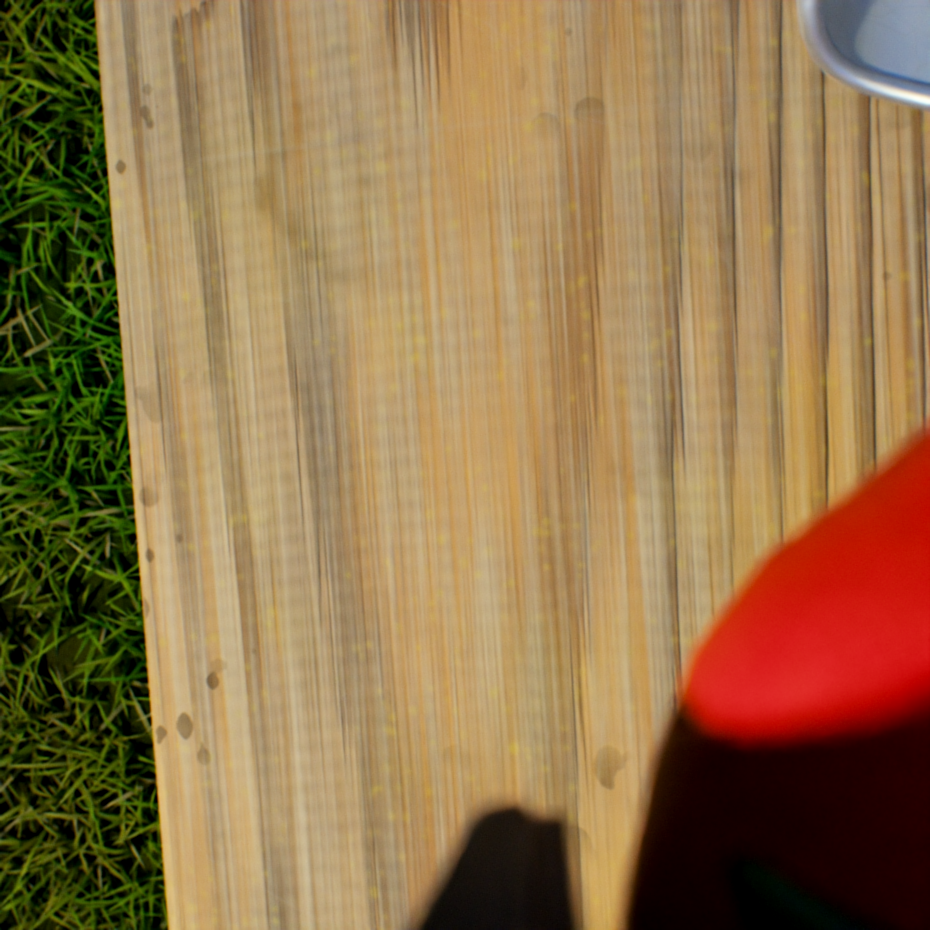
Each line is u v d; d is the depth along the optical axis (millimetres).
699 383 244
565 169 247
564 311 249
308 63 259
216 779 276
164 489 274
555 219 248
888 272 234
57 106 1074
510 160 250
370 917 269
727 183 240
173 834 279
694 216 242
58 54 1066
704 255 242
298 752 270
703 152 240
